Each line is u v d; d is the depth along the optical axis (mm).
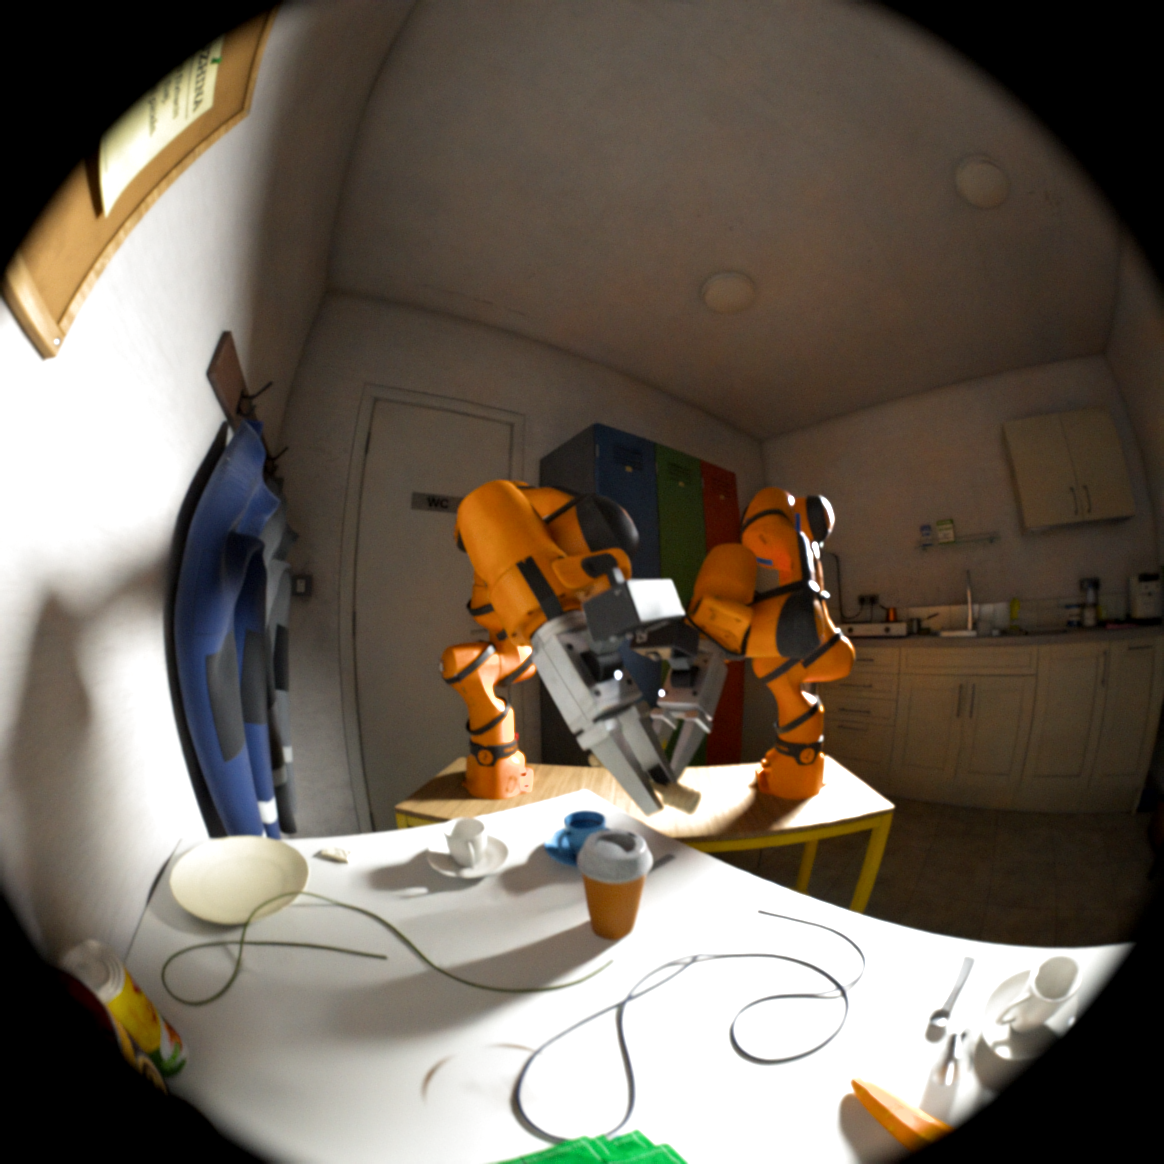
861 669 1774
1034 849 589
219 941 166
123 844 154
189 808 358
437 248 1096
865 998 148
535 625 332
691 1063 136
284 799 782
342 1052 109
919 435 1845
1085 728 640
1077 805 570
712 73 362
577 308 1544
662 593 294
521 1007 210
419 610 1427
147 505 311
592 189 879
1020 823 793
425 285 1295
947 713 1332
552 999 222
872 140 406
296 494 1160
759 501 721
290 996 147
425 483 1464
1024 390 1130
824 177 645
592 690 298
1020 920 346
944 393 1637
